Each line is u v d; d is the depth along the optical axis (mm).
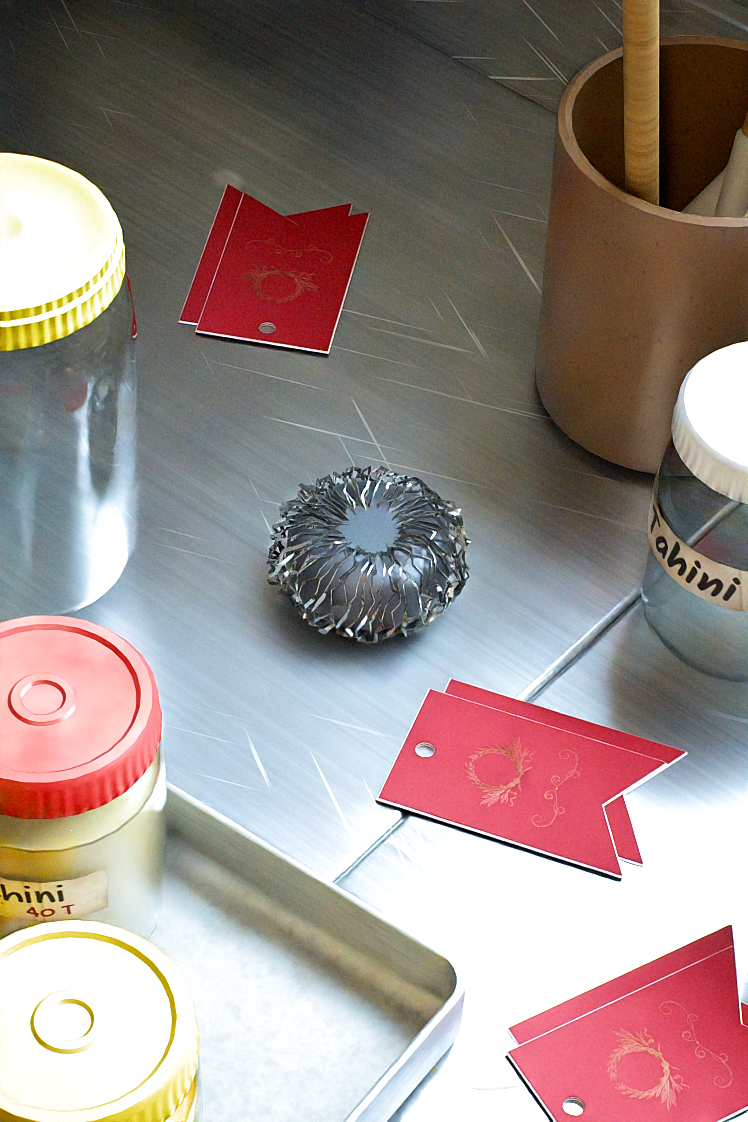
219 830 930
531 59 1225
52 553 1045
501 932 938
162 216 1177
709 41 1059
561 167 1022
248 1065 895
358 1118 854
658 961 932
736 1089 898
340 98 1236
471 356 1128
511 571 1049
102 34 1259
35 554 1044
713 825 973
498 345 1133
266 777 978
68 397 1101
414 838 963
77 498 1065
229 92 1235
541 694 1010
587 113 1055
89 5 1274
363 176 1201
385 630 1027
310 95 1237
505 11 1219
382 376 1118
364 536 1015
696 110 1081
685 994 922
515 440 1097
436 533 1019
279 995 914
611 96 1062
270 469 1080
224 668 1011
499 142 1221
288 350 1125
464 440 1095
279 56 1254
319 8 1280
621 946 937
